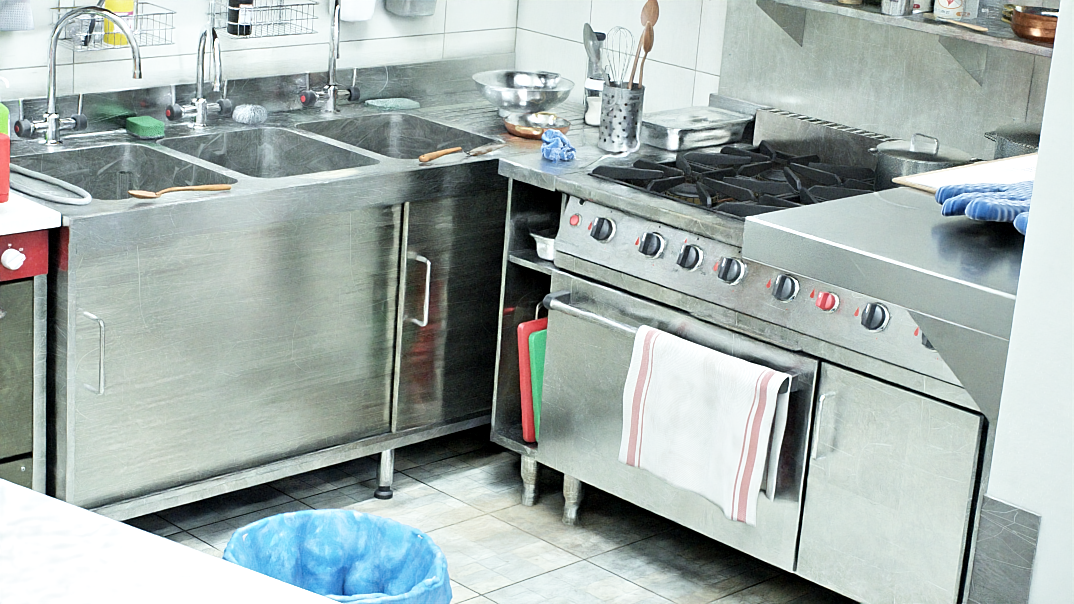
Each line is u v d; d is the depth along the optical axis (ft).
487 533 16.171
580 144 17.099
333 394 15.939
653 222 15.142
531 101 18.444
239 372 15.203
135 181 16.026
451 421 16.824
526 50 19.340
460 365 16.763
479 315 16.769
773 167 17.069
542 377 16.452
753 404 14.168
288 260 15.258
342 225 15.549
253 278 15.064
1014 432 4.131
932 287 4.341
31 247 13.722
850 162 16.487
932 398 13.468
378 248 15.875
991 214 4.572
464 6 18.848
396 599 10.914
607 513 16.751
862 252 4.460
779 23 16.684
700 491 14.736
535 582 15.355
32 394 14.044
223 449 15.287
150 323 14.501
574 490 16.336
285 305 15.352
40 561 7.592
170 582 7.504
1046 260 4.017
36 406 14.107
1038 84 15.452
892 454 13.728
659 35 18.119
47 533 7.836
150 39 16.233
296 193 14.990
